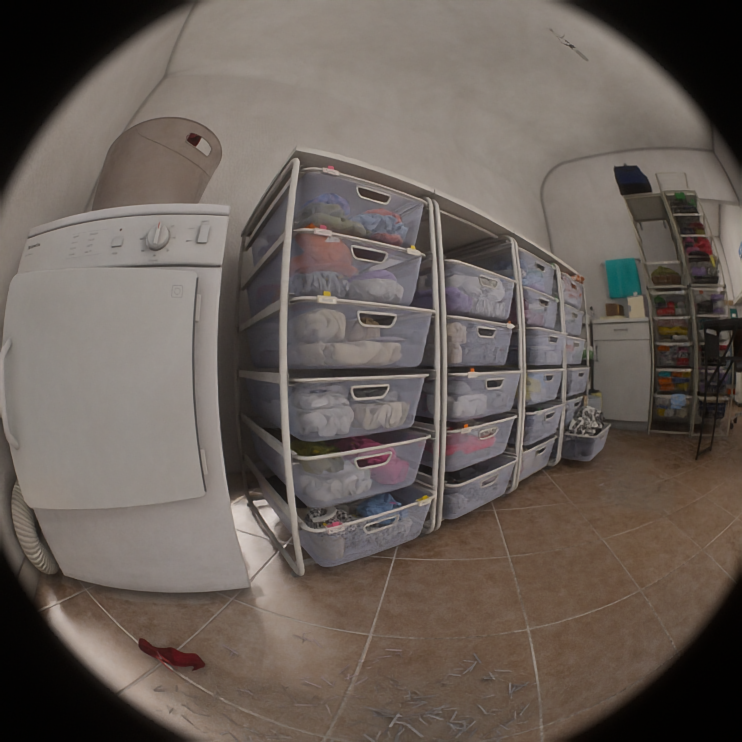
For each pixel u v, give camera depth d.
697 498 0.542
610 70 0.532
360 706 0.229
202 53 0.622
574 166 2.312
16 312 0.167
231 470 1.187
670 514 0.571
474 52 0.988
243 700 0.187
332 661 0.355
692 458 0.905
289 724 0.152
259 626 0.429
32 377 0.216
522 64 0.988
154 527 0.438
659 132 0.919
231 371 1.195
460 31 0.765
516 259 1.075
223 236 0.522
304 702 0.224
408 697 0.253
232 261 1.175
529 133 1.994
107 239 0.371
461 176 1.993
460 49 0.981
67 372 0.286
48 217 0.348
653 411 1.942
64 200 0.425
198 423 0.512
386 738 0.138
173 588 0.433
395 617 0.503
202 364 0.518
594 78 0.768
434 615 0.500
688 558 0.293
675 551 0.371
